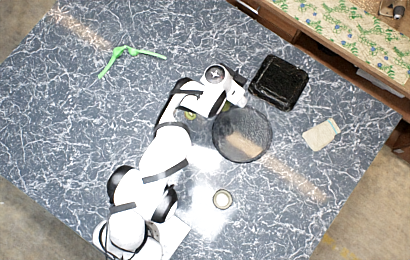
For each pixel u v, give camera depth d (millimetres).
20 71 1874
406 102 2166
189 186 1769
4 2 2880
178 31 1912
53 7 1936
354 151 1798
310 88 1855
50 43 1901
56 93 1853
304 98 1846
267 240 1724
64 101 1846
